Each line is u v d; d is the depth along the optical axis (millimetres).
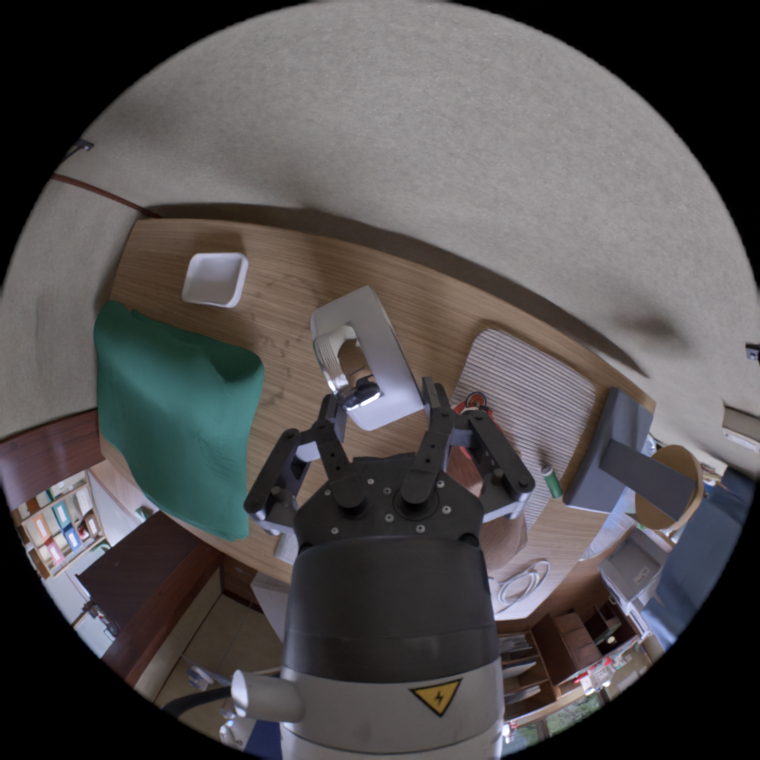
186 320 251
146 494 243
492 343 239
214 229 235
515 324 238
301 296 244
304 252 237
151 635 337
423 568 59
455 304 239
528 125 57
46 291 104
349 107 80
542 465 253
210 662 561
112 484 1148
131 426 253
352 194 187
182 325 252
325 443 132
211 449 227
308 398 257
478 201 140
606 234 97
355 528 96
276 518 108
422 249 266
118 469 293
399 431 258
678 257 58
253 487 115
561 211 106
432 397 161
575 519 267
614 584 817
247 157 138
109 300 251
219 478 230
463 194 140
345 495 101
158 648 323
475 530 89
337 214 237
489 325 240
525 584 285
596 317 212
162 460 248
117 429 267
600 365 238
